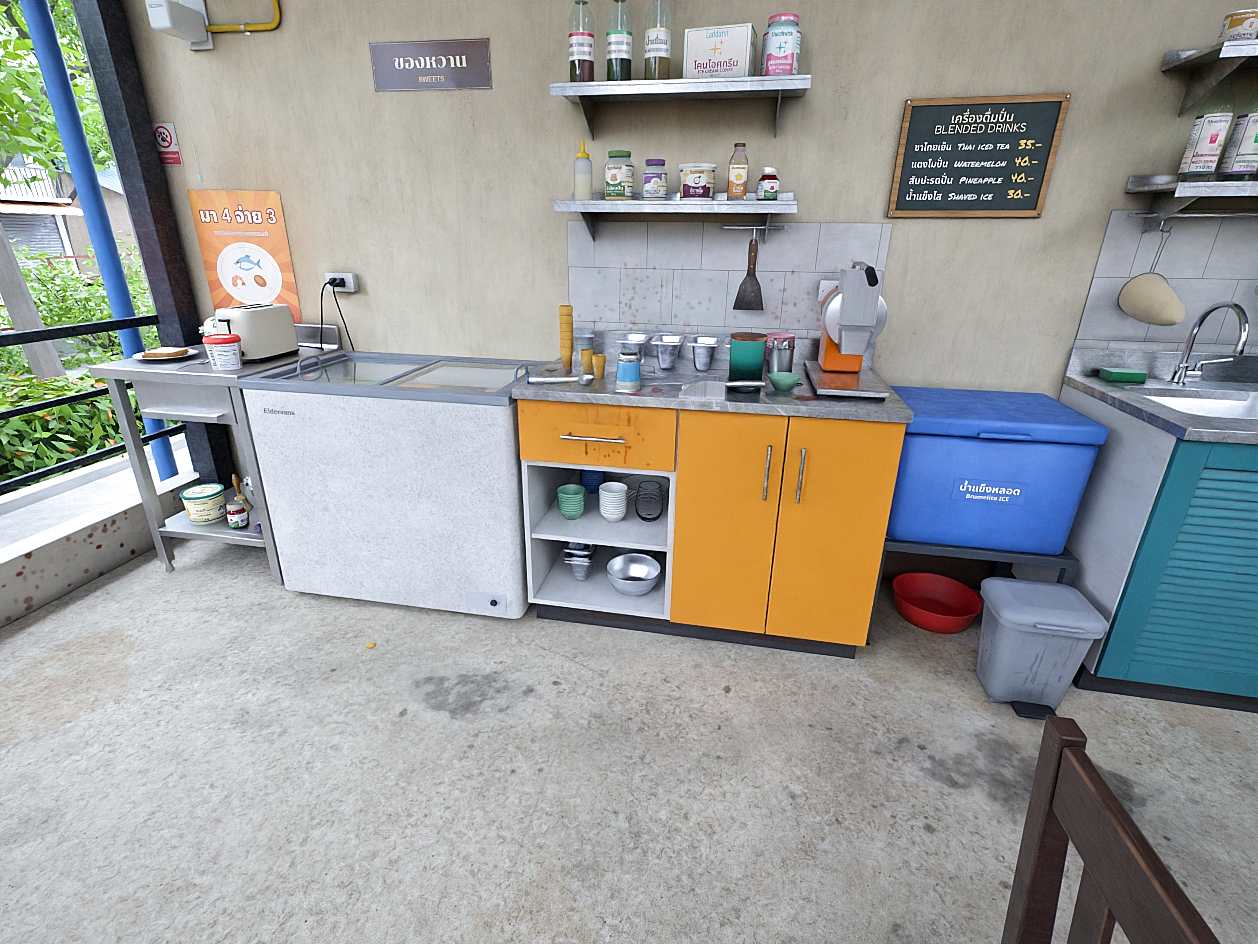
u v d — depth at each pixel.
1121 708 1.849
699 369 2.096
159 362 2.266
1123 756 1.680
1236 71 1.767
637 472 1.898
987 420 1.798
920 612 2.157
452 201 2.312
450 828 1.449
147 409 2.214
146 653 2.032
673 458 1.838
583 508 2.170
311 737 1.703
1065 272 2.014
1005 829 1.468
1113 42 1.794
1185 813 1.520
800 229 2.114
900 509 1.939
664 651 2.065
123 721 1.755
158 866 1.362
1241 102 1.788
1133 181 1.892
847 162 2.022
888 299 2.142
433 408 1.925
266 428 2.073
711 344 2.031
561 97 2.118
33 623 2.181
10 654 2.025
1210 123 1.692
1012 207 1.970
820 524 1.822
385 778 1.578
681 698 1.858
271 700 1.834
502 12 2.063
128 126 2.319
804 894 1.316
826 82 1.957
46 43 2.294
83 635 2.119
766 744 1.696
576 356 2.277
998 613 1.748
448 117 2.211
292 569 2.272
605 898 1.302
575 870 1.358
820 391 1.758
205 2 2.236
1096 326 2.048
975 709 1.834
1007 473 1.833
